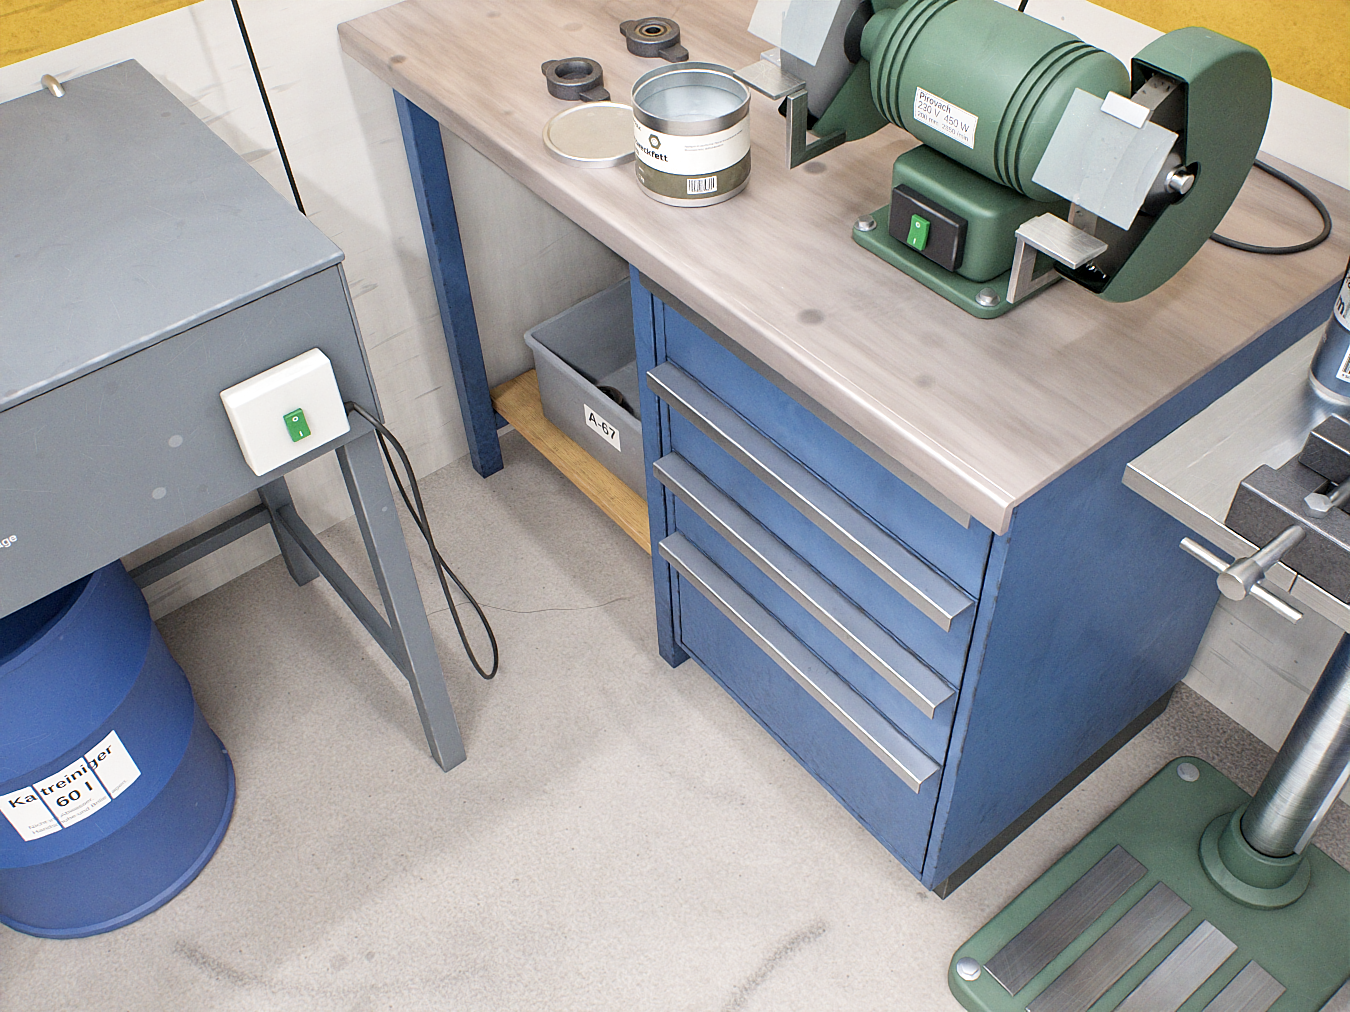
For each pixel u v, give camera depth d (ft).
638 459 6.654
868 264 4.361
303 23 5.715
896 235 4.274
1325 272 4.234
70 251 4.229
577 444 7.190
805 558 4.987
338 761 6.421
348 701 6.673
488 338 7.501
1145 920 5.495
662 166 4.545
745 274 4.349
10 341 3.906
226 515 7.004
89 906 5.652
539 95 5.247
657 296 4.693
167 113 4.839
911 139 4.904
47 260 4.198
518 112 5.159
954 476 3.683
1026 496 3.615
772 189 4.702
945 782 4.951
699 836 6.056
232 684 6.777
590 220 4.713
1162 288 4.209
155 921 5.863
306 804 6.257
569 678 6.720
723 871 5.927
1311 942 5.421
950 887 5.736
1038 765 5.494
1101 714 5.677
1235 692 6.286
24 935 5.841
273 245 4.208
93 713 5.047
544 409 7.295
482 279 7.218
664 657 6.756
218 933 5.811
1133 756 6.266
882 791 5.433
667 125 4.413
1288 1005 5.242
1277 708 6.108
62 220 4.359
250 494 7.028
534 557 7.318
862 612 4.828
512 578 7.214
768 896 5.833
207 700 6.712
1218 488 3.149
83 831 5.322
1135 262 3.687
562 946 5.706
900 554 4.355
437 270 6.696
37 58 5.100
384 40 5.636
